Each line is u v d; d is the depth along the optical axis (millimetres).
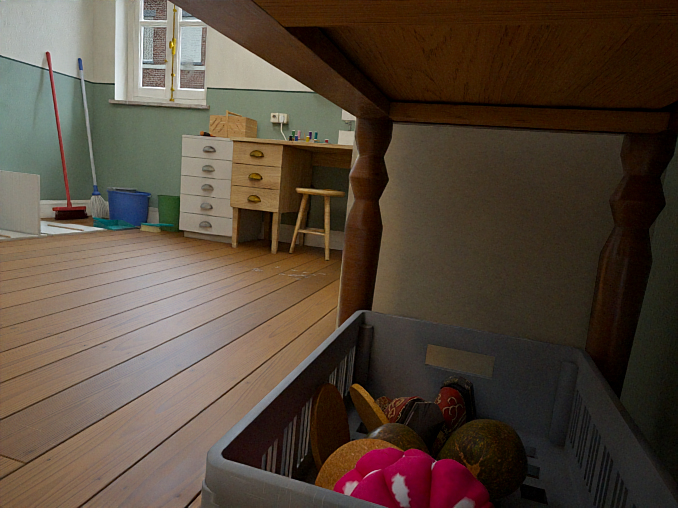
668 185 658
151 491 738
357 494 319
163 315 1594
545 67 376
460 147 752
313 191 2892
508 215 743
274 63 360
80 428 890
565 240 723
